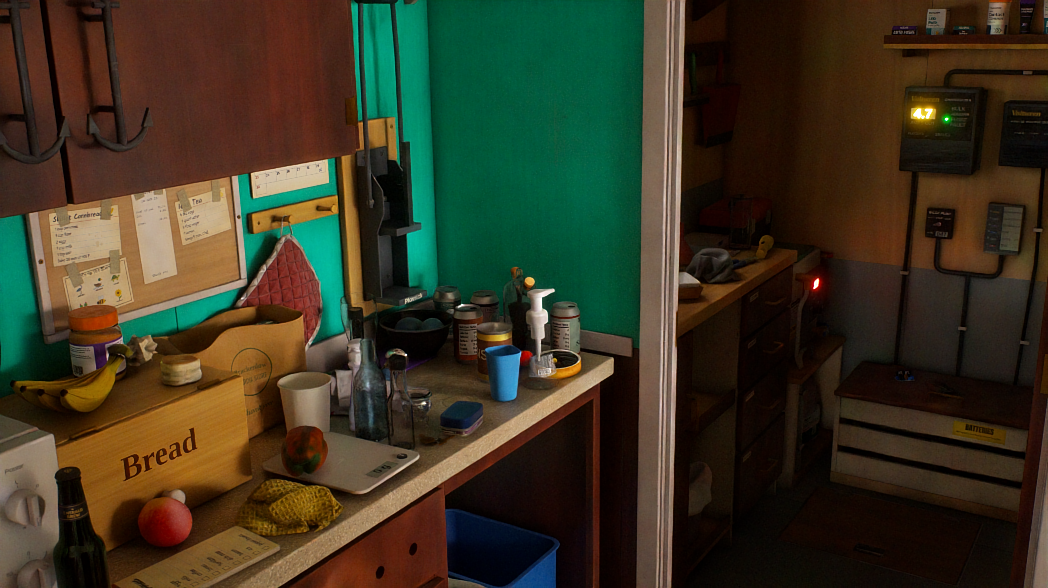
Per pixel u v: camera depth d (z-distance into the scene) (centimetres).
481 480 250.6
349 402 198.1
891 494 352.9
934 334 371.6
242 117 147.4
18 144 119.3
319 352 215.2
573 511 237.4
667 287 217.0
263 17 148.3
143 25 131.5
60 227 161.5
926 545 319.5
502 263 238.5
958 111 341.5
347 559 157.0
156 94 134.5
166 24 134.4
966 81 346.1
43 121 121.6
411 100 232.6
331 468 167.6
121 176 131.6
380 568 165.8
